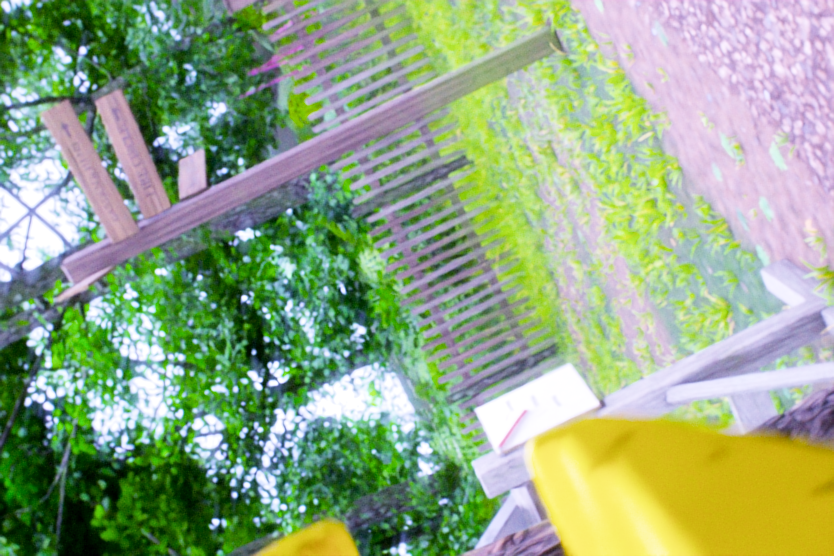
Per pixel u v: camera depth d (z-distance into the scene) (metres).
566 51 4.459
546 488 0.090
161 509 23.647
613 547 0.080
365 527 28.178
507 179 8.104
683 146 3.509
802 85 2.433
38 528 22.774
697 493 0.069
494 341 9.787
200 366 11.659
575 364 9.695
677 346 5.059
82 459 25.740
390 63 9.045
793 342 2.778
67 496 25.282
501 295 9.688
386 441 14.080
